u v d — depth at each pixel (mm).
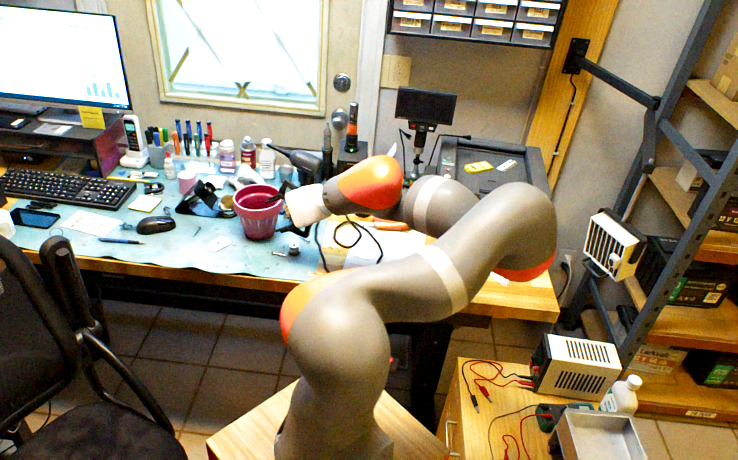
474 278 948
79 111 1790
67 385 1414
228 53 1898
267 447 1155
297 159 1649
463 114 1918
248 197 1578
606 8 1641
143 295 2255
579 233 2178
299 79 1926
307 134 2062
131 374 1379
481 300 1418
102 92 1644
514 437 1330
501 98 1868
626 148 1933
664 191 1802
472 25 1579
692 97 1767
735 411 2002
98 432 1370
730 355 1990
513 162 1717
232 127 2075
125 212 1631
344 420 938
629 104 1834
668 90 1762
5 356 1259
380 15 1722
